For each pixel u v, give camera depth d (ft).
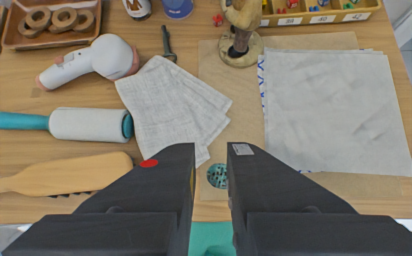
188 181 0.287
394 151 0.980
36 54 1.299
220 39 1.191
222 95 1.125
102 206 0.231
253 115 1.086
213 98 1.124
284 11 1.207
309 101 1.079
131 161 0.963
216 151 1.044
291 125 1.047
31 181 0.944
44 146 1.117
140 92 1.086
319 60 1.144
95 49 1.016
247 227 0.182
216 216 0.962
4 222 1.016
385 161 0.969
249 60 1.110
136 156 1.068
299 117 1.058
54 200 1.030
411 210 0.918
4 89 1.238
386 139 0.998
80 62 1.031
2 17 1.417
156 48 1.253
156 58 1.192
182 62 1.212
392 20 1.661
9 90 1.234
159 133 1.046
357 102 1.061
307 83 1.110
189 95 1.124
